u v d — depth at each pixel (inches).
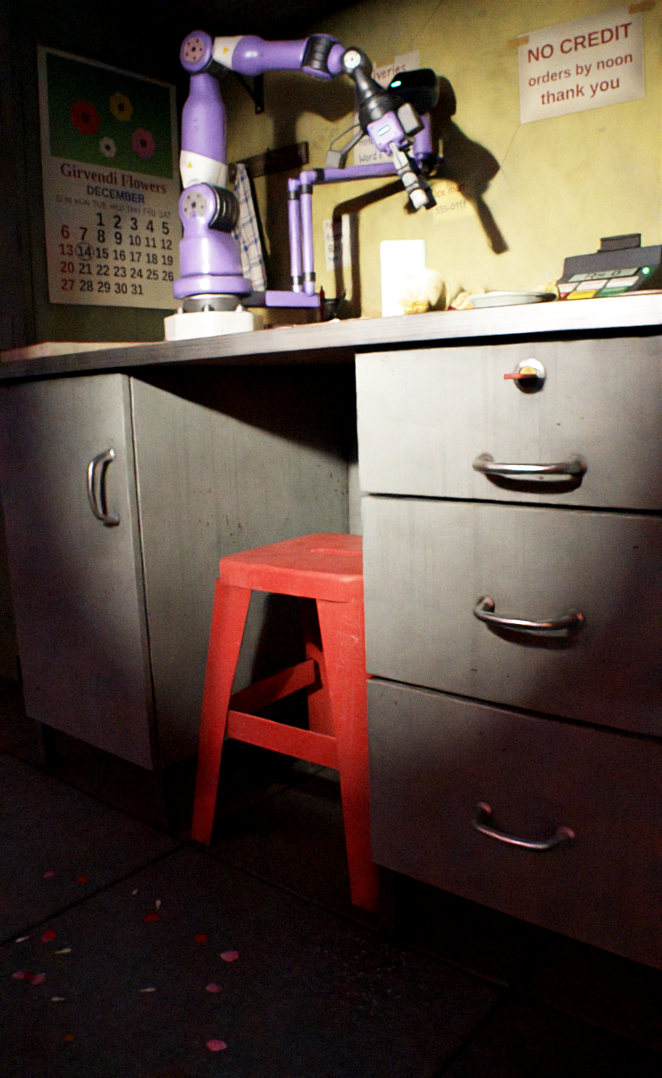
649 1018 32.93
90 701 52.62
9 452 54.40
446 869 35.93
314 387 58.08
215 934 40.29
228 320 46.01
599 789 30.56
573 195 49.90
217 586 47.39
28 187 57.21
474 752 34.02
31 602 55.53
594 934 31.56
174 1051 32.38
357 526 62.04
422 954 38.27
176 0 57.04
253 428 53.70
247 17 58.99
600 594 29.42
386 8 55.96
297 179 51.68
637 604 28.57
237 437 52.65
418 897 42.92
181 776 58.35
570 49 48.19
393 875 39.00
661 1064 30.36
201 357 39.43
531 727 32.09
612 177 48.14
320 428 58.96
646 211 47.22
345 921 41.11
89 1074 31.08
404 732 36.26
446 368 32.06
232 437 52.31
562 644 30.69
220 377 51.06
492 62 51.69
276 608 56.87
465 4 52.12
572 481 29.45
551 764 31.75
